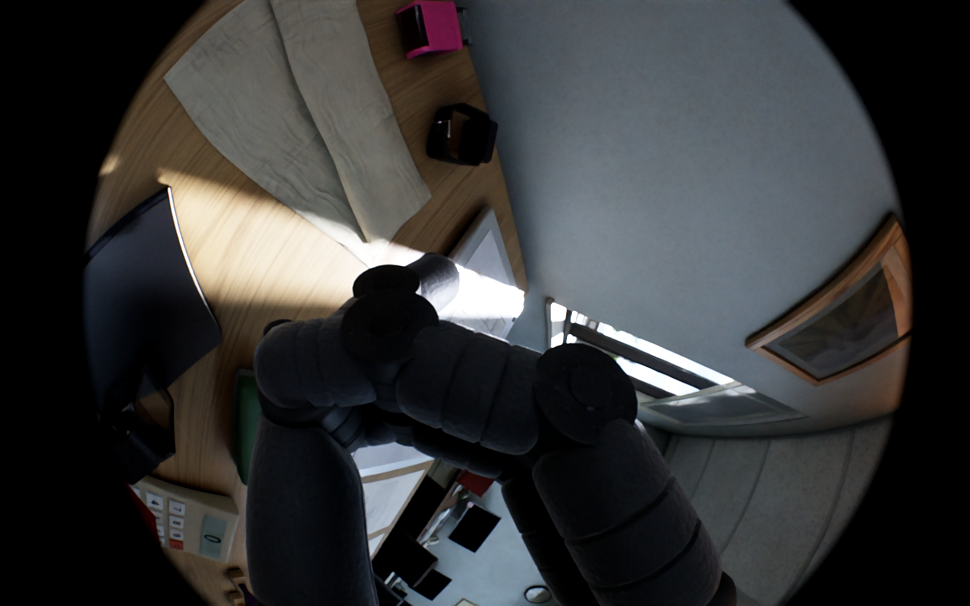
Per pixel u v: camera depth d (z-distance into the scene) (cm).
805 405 25.2
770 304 21.9
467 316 35.2
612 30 10.4
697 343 44.3
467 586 138.5
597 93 17.6
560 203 35.7
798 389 25.5
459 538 160.1
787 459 34.8
